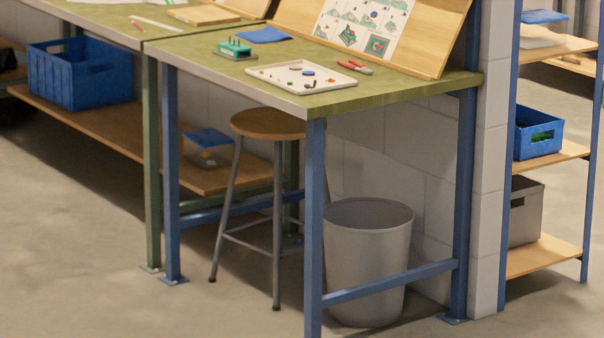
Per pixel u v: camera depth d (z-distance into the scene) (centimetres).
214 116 594.1
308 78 453.9
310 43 496.5
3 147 637.6
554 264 519.9
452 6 465.6
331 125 536.7
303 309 497.2
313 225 441.5
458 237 488.6
